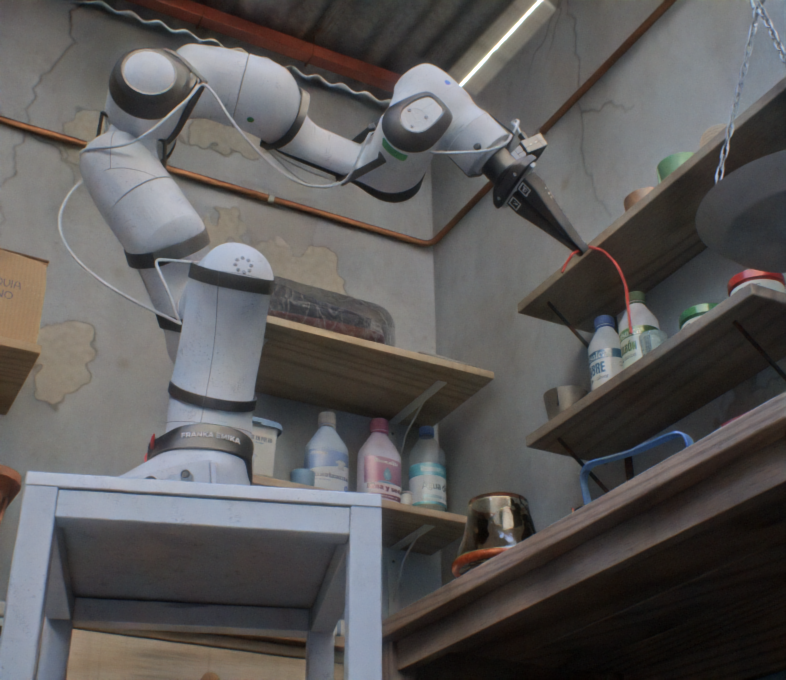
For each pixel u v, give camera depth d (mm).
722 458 1309
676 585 1683
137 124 1700
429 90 1860
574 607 1770
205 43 3236
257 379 2774
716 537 1519
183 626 1633
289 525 1324
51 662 1577
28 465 2504
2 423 2518
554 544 1541
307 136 1878
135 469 1494
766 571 1631
